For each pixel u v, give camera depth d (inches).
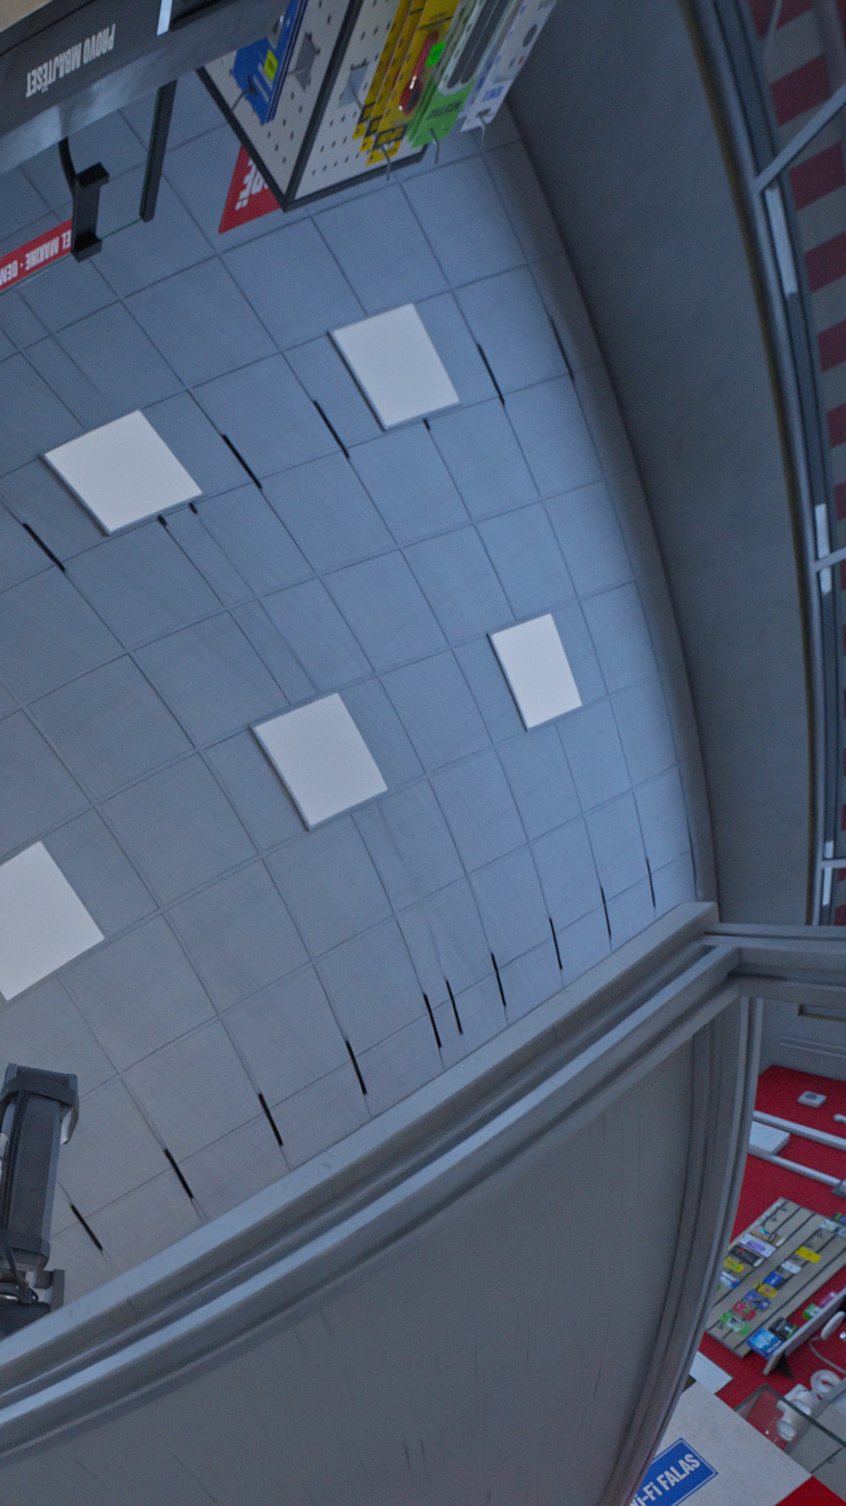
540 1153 7.43
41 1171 20.00
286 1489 13.80
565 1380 12.41
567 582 39.93
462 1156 7.64
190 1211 115.13
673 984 5.83
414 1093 9.18
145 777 74.75
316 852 79.10
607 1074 6.85
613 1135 8.41
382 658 57.48
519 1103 7.38
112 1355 10.44
